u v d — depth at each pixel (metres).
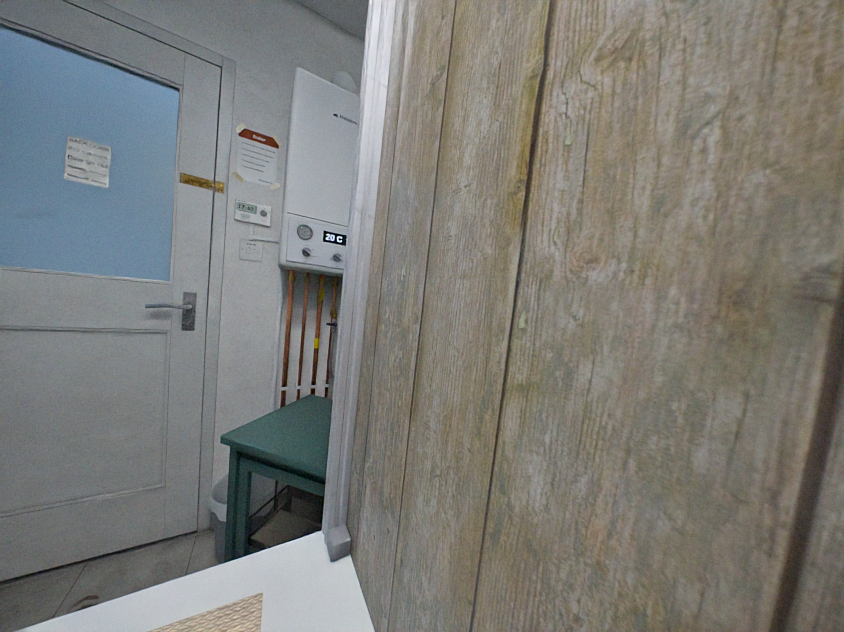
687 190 0.095
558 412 0.131
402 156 0.307
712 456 0.086
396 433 0.279
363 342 0.385
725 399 0.084
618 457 0.108
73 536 0.977
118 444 1.023
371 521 0.323
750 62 0.083
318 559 0.371
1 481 0.882
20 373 0.879
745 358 0.081
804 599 0.069
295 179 0.965
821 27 0.072
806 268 0.072
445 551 0.199
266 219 1.162
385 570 0.283
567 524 0.124
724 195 0.087
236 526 0.810
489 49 0.189
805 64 0.074
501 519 0.157
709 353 0.088
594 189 0.122
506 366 0.160
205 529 1.192
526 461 0.145
